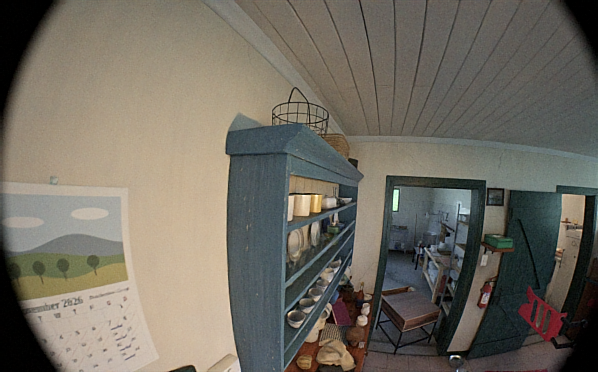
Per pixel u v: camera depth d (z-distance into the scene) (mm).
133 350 205
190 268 414
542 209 1018
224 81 493
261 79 660
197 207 446
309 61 739
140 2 193
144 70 267
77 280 147
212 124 476
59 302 100
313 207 821
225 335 499
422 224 5502
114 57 197
